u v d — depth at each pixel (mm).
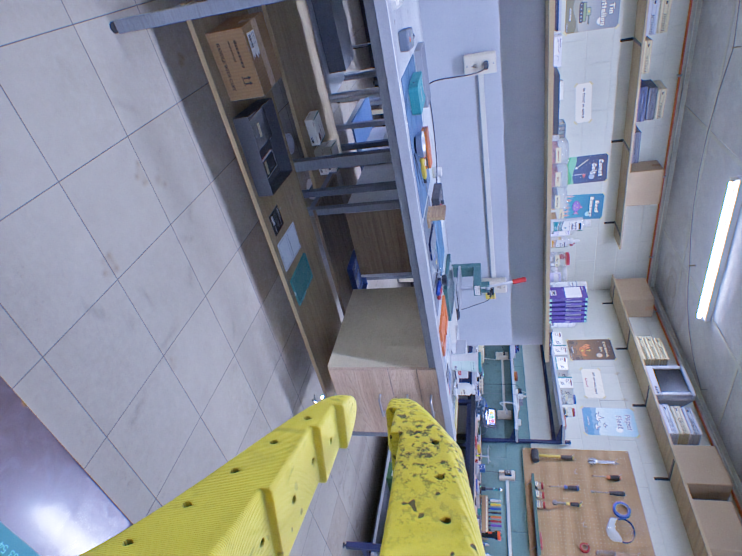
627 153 4324
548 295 2292
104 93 1372
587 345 4817
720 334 3692
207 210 1829
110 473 1327
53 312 1183
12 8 1119
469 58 1827
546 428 4166
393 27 1286
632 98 4082
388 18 1235
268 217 1955
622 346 4726
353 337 2254
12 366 1078
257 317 2159
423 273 1687
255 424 2096
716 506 3186
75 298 1246
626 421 4076
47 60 1201
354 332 2281
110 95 1393
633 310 4912
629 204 4526
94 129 1332
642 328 4861
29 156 1142
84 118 1301
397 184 1546
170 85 1655
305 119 2326
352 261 2954
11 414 299
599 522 3454
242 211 2078
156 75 1589
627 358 4600
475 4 1753
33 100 1159
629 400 4234
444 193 2212
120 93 1431
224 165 1959
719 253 3555
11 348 1078
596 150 4540
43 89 1186
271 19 2025
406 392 2115
